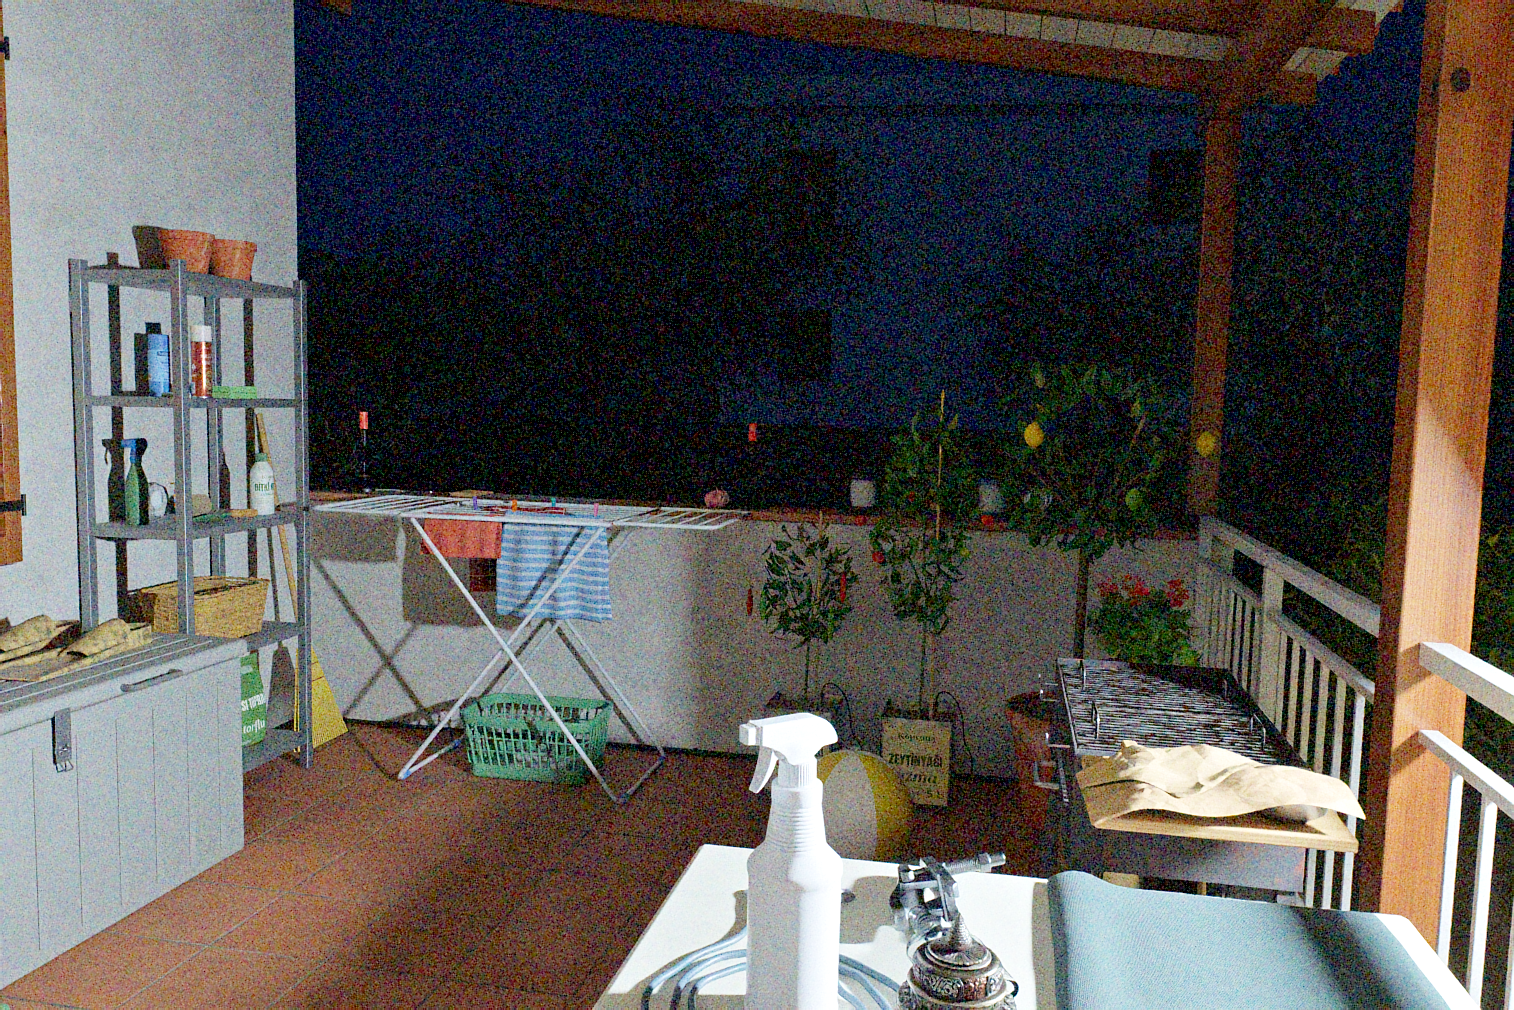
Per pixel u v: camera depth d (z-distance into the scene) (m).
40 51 3.154
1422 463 1.705
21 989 2.444
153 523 3.438
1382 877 1.768
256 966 2.564
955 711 3.704
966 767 3.955
